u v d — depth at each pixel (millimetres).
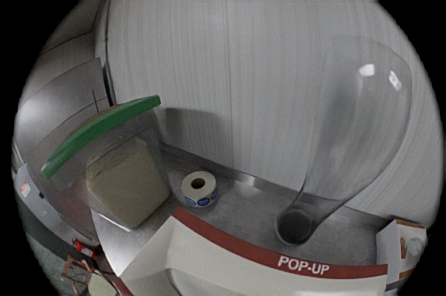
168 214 202
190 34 129
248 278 72
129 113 100
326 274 56
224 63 143
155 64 199
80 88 256
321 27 54
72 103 243
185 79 190
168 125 298
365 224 125
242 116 180
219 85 168
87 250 579
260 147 195
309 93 113
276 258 85
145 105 114
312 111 123
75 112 281
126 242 142
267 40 98
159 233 106
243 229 180
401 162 53
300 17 58
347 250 105
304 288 53
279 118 152
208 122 222
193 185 235
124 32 164
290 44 88
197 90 192
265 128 172
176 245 98
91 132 68
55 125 170
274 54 106
